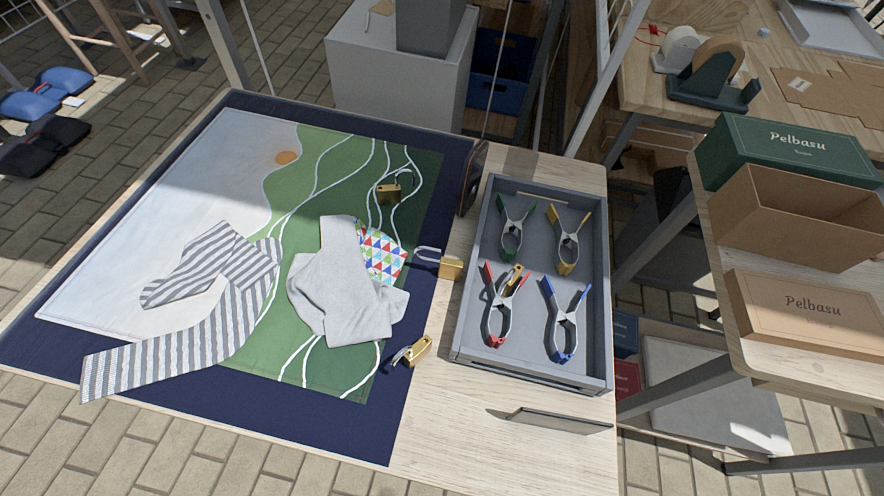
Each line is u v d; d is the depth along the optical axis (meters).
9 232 1.336
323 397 0.454
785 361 0.474
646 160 1.548
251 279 0.529
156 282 0.518
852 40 0.991
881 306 0.533
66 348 0.463
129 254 0.540
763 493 1.063
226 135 0.691
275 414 0.440
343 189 0.641
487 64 1.861
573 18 2.211
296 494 0.975
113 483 0.959
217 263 0.539
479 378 0.483
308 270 0.511
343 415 0.445
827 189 0.549
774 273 0.551
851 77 0.890
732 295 0.515
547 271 0.563
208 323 0.491
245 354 0.475
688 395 0.658
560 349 0.496
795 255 0.551
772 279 0.517
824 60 0.933
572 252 0.585
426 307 0.531
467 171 0.531
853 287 0.548
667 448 1.106
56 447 0.992
